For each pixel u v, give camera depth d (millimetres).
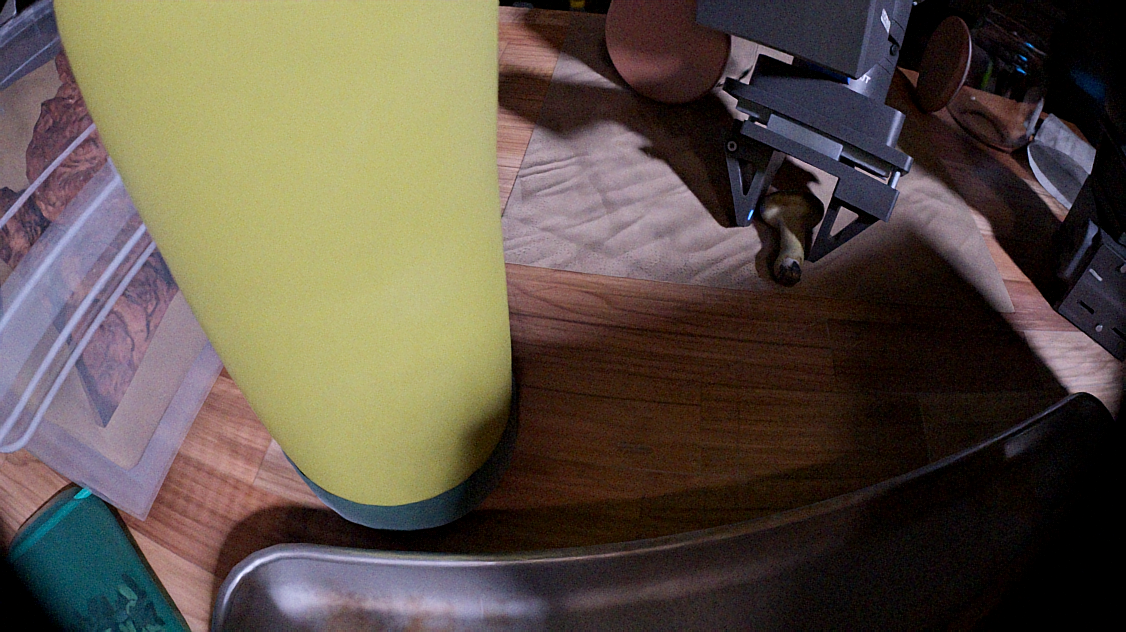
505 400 170
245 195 76
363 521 169
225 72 63
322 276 91
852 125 234
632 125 383
